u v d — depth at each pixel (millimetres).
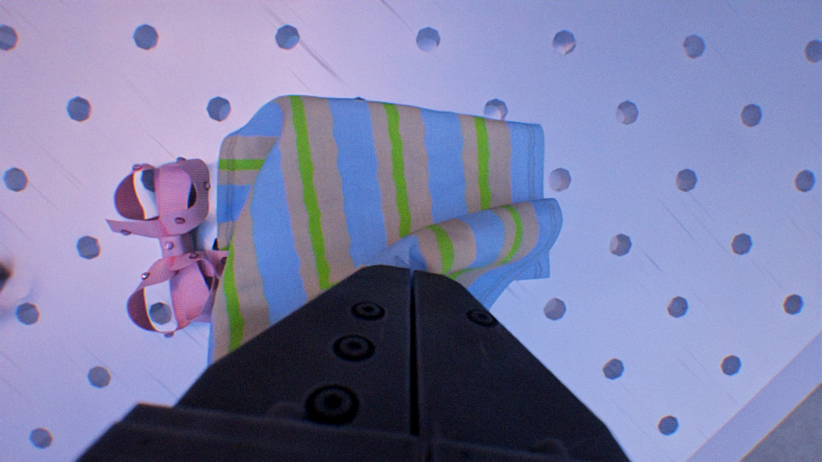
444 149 167
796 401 202
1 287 176
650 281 189
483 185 174
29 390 181
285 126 149
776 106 183
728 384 196
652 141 182
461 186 172
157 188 170
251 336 147
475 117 167
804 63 182
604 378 192
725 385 196
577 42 177
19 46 167
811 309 194
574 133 181
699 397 196
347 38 173
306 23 171
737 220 188
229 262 159
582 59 178
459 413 56
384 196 166
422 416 54
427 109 166
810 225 190
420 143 164
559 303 196
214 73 172
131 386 183
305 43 172
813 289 193
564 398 64
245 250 157
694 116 182
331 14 171
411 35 174
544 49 177
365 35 173
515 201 178
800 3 179
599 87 179
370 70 174
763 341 194
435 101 177
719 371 195
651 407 195
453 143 166
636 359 192
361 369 62
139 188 175
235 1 169
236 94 173
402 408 54
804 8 180
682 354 193
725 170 185
